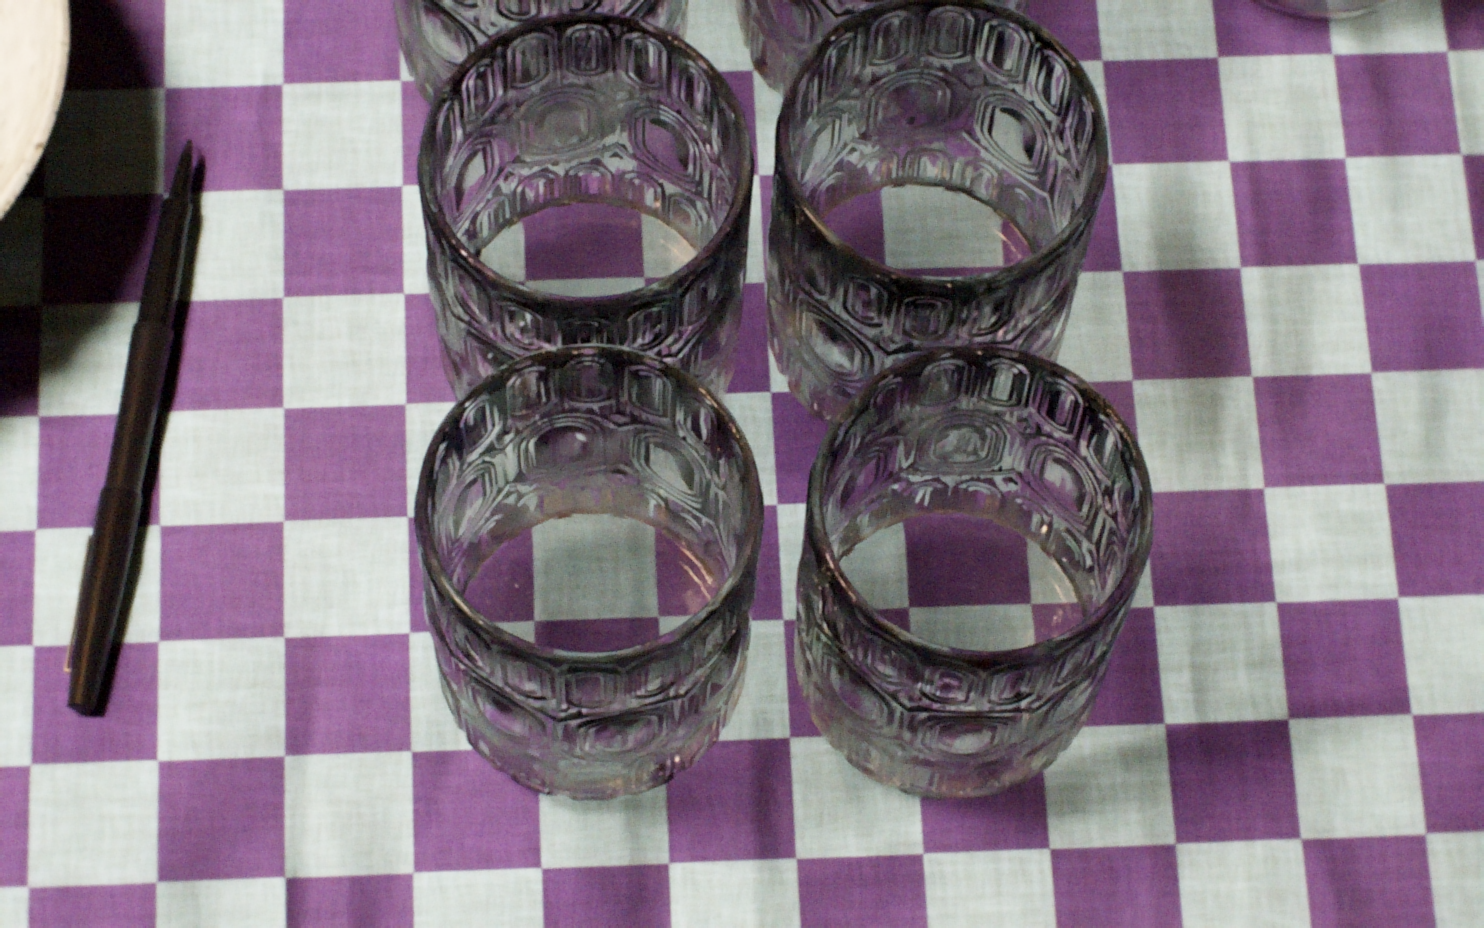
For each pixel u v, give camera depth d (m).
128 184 1.028
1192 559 0.995
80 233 1.022
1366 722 0.980
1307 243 1.030
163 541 0.990
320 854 0.960
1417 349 1.019
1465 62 1.053
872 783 0.970
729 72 1.046
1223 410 1.011
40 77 0.977
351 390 1.007
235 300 1.016
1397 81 1.050
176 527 0.992
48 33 0.978
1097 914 0.959
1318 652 0.986
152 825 0.961
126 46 1.044
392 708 0.974
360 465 0.999
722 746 0.973
